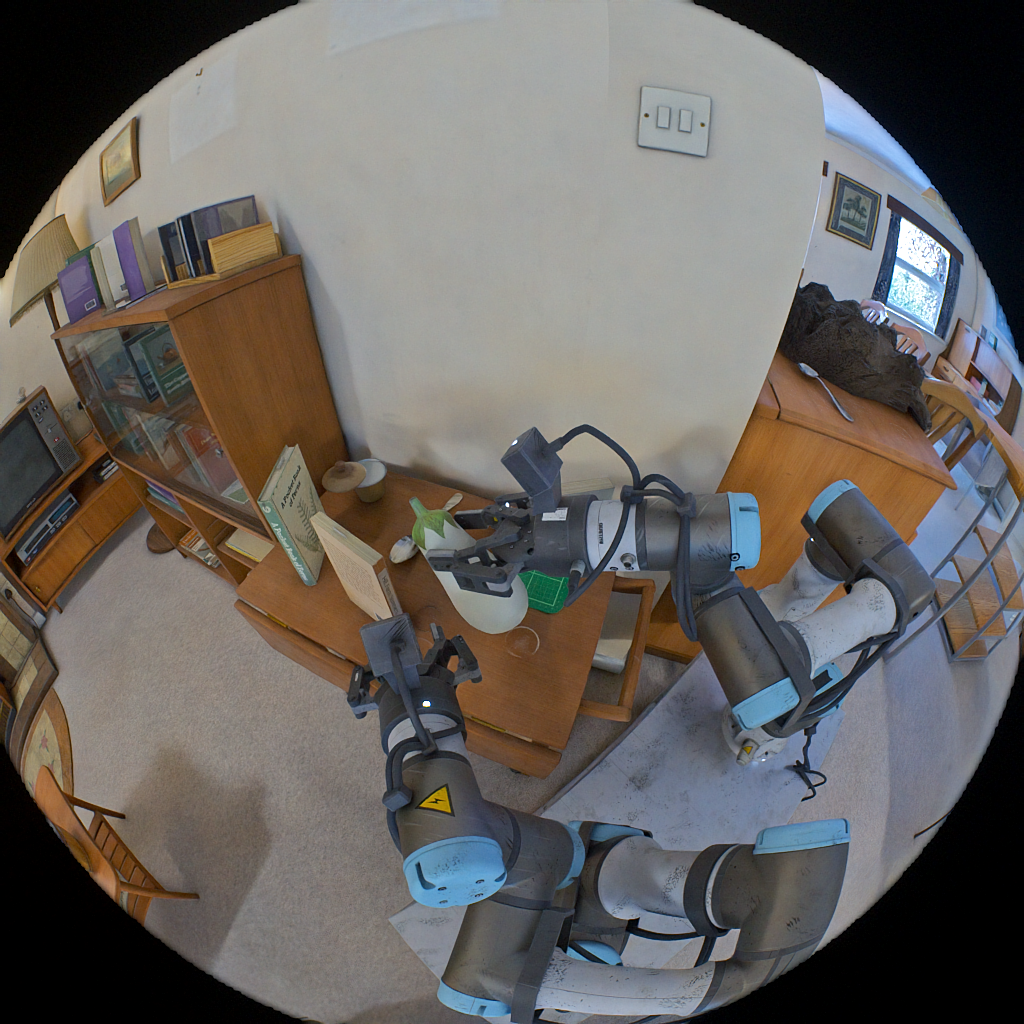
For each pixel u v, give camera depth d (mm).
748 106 256
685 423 595
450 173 458
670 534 286
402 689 243
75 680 1032
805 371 680
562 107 348
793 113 231
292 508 571
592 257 481
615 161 379
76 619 1239
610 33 245
